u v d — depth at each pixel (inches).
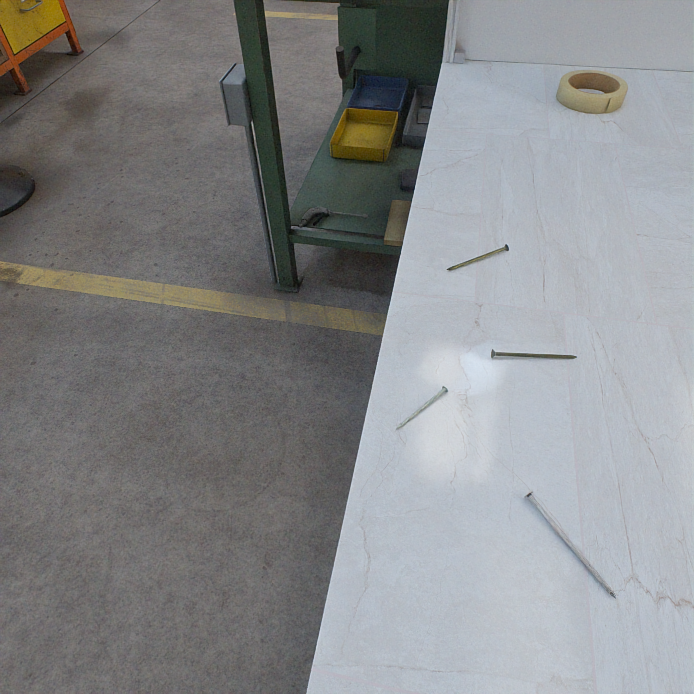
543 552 15.62
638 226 25.53
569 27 35.86
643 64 36.62
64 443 53.84
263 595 43.93
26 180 83.84
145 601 43.85
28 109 102.42
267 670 40.43
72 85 109.05
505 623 14.42
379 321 63.87
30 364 60.74
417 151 72.72
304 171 86.04
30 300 67.67
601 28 35.54
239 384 58.19
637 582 15.03
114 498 49.82
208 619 42.84
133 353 61.47
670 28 34.79
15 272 71.25
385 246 59.98
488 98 34.61
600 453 17.68
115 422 55.34
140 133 95.41
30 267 71.85
